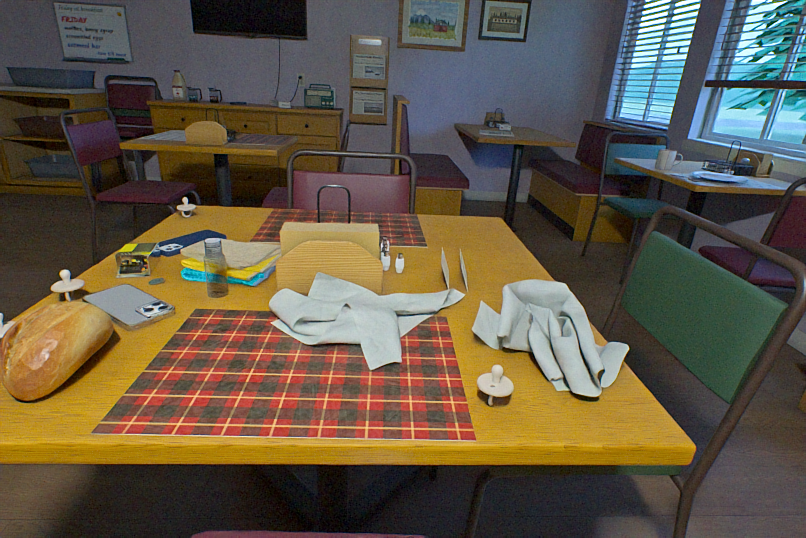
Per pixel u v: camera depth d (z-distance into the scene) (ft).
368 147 14.523
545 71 13.940
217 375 1.898
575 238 11.758
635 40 12.392
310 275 2.531
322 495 3.541
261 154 7.444
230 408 1.718
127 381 1.836
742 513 4.319
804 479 4.752
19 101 12.924
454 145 14.637
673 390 6.060
